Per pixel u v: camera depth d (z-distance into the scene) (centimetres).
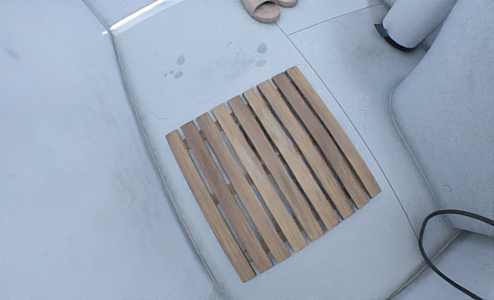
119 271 20.4
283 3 61.5
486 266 32.7
